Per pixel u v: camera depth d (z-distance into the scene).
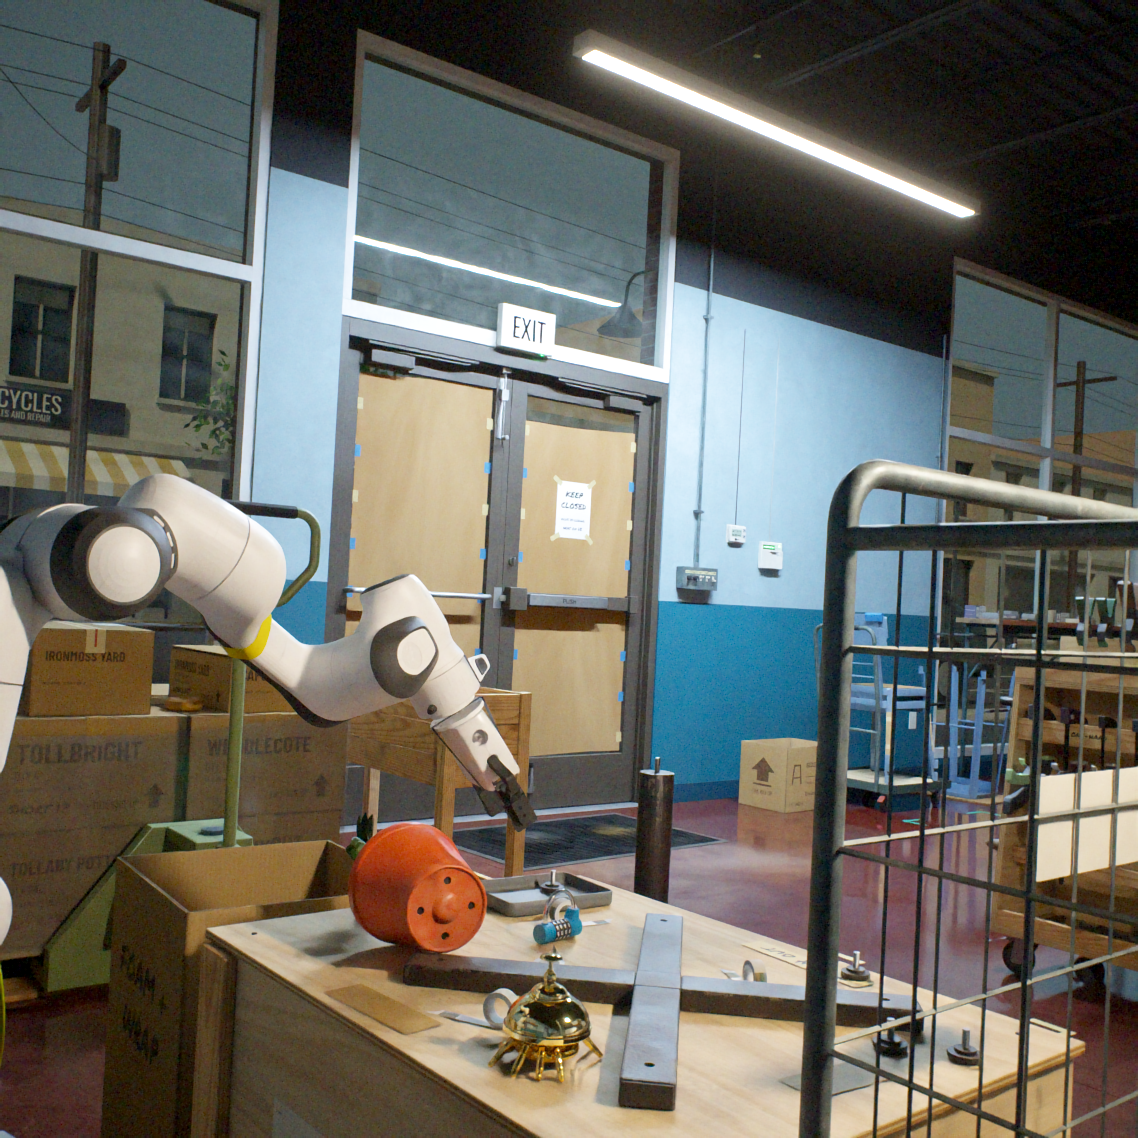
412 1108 1.108
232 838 2.849
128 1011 1.739
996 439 8.058
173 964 1.575
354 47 5.011
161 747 3.072
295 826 3.316
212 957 1.431
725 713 6.463
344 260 4.999
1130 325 9.170
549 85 5.651
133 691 3.058
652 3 6.048
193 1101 1.453
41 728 2.891
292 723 3.302
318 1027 1.256
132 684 3.056
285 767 3.292
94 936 2.893
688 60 6.210
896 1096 1.069
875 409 7.226
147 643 3.076
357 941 1.458
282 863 1.990
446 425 5.435
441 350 5.315
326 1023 1.243
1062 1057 1.205
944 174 7.623
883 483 0.845
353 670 1.361
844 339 7.033
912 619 7.492
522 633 5.722
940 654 0.762
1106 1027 1.085
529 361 5.618
